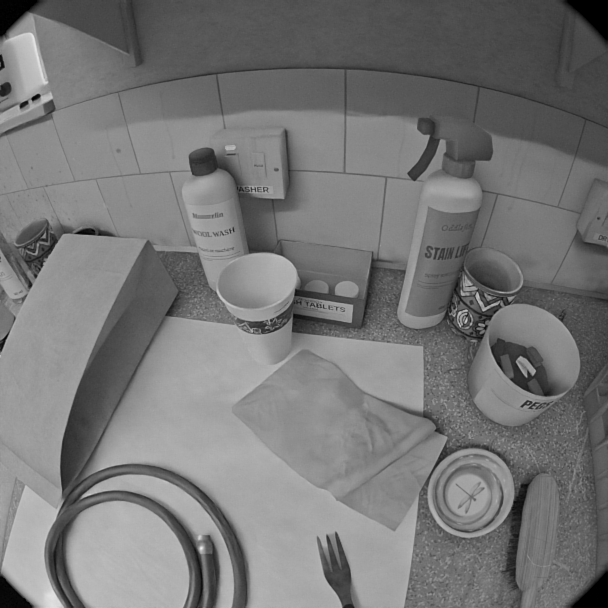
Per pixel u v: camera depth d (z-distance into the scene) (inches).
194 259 22.16
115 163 18.27
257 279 15.76
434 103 13.15
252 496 12.64
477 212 12.63
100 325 13.81
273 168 15.83
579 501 10.59
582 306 18.02
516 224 16.72
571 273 17.98
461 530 10.46
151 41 12.63
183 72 13.99
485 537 10.62
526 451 12.81
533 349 14.23
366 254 18.71
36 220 20.89
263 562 10.79
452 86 12.30
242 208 19.68
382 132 14.85
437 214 12.54
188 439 14.32
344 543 11.21
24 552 9.63
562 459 12.17
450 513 11.27
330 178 17.30
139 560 10.51
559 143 12.54
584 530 9.56
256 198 19.01
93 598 8.92
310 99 14.23
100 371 15.11
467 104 12.74
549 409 13.97
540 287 19.21
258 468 13.45
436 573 9.97
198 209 15.62
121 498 11.93
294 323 18.40
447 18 10.13
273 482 13.03
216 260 17.98
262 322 13.67
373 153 15.78
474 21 9.85
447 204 12.06
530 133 12.76
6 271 17.77
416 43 11.43
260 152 15.27
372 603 9.42
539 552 8.62
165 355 17.31
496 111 12.55
